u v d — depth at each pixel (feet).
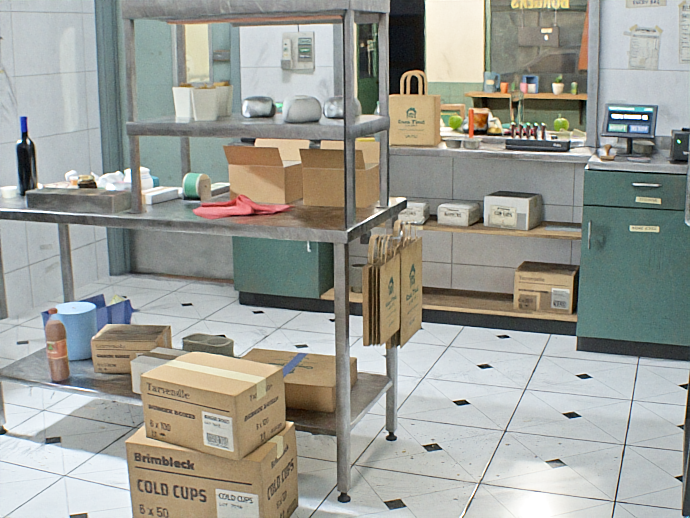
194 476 8.452
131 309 15.286
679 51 14.005
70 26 17.072
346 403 9.112
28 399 12.193
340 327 8.944
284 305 16.420
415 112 14.932
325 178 9.827
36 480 9.830
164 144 18.263
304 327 15.342
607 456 10.251
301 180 10.398
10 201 10.592
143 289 17.859
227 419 8.137
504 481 9.746
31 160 10.871
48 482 9.789
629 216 12.972
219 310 16.385
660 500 9.166
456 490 9.578
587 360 13.462
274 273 16.131
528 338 14.555
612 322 13.392
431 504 9.290
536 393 12.236
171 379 8.440
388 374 10.684
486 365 13.371
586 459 10.198
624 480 9.648
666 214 12.768
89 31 17.655
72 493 9.547
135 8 9.092
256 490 8.281
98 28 17.794
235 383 8.330
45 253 16.917
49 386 10.563
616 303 13.310
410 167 16.098
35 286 16.697
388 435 10.905
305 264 15.869
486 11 29.761
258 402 8.402
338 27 15.797
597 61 14.320
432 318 15.430
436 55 30.480
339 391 9.103
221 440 8.224
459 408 11.799
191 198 10.457
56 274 17.275
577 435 10.853
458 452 10.501
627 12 14.177
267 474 8.378
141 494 8.692
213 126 9.050
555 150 14.198
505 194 14.934
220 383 8.335
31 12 15.965
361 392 10.247
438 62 30.508
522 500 9.309
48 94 16.640
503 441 10.761
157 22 17.736
